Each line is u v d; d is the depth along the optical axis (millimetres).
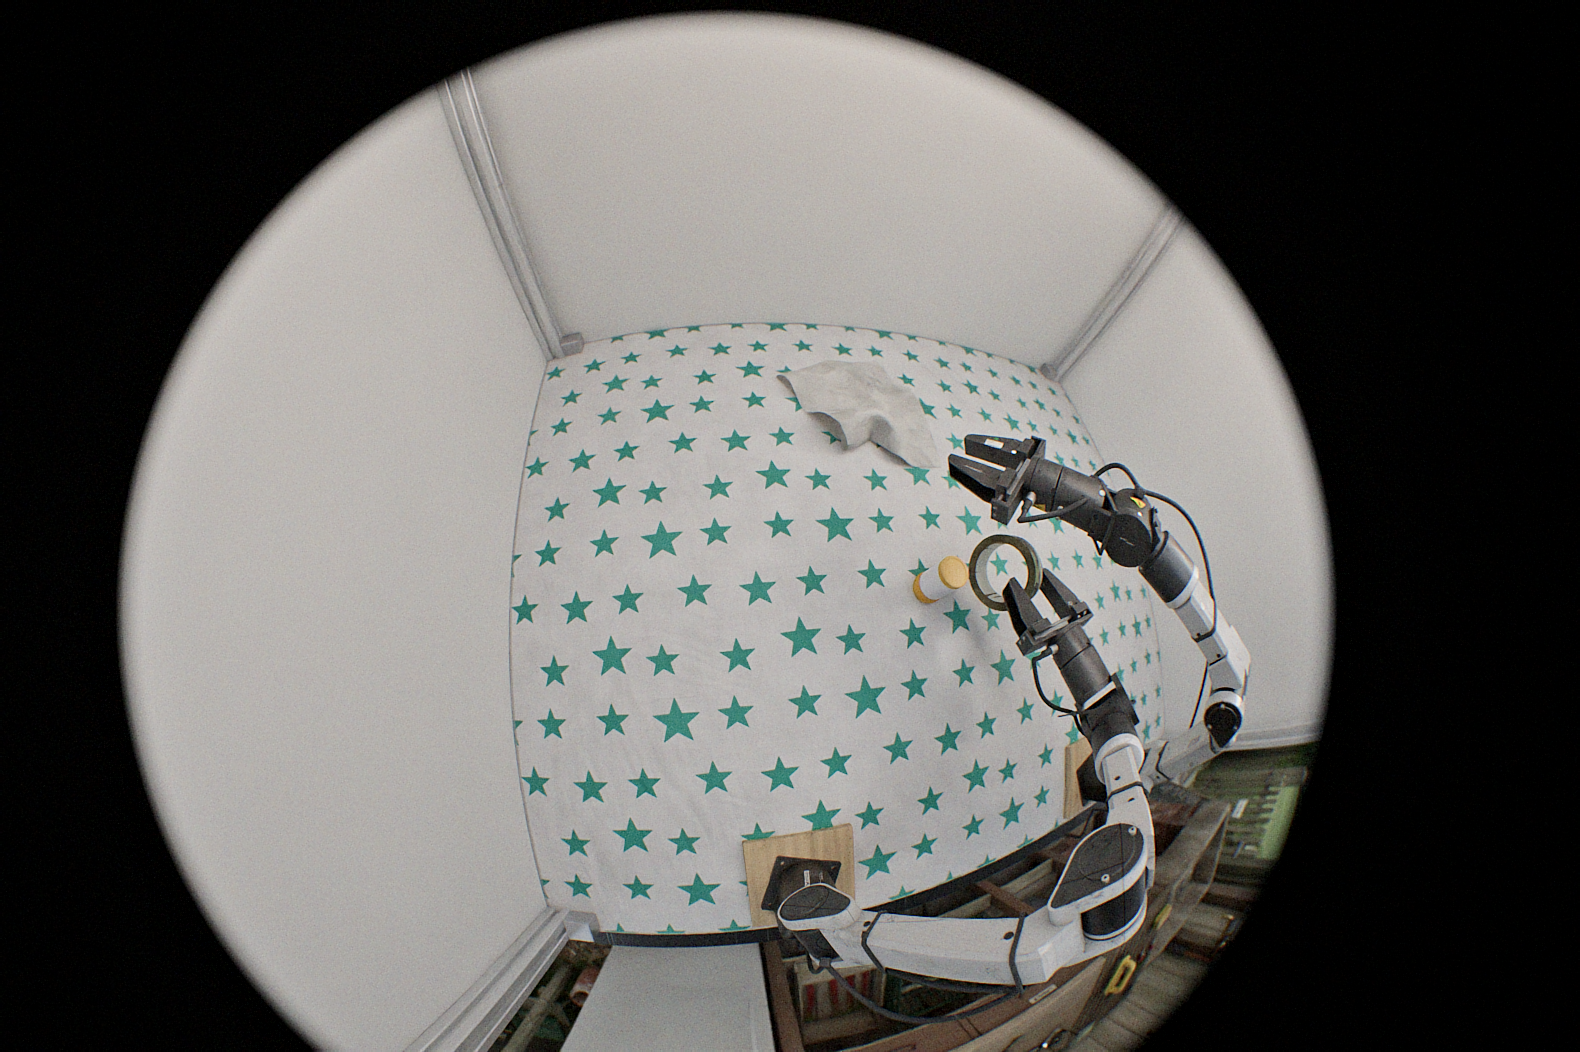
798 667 493
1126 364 402
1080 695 298
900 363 632
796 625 505
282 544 131
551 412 592
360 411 194
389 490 254
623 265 468
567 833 437
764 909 399
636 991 723
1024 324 537
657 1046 472
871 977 870
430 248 194
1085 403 601
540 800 447
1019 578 525
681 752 467
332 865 117
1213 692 145
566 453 569
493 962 237
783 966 876
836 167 272
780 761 465
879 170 261
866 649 498
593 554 527
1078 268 303
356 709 199
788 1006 656
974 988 132
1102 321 390
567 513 542
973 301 519
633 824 443
